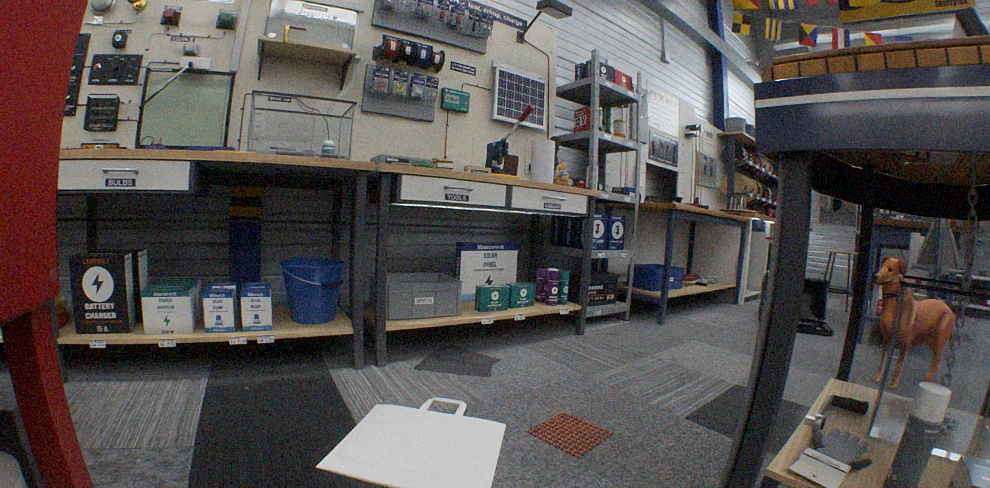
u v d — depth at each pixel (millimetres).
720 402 1319
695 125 3484
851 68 382
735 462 572
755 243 3709
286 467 846
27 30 124
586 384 1536
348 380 1436
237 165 1313
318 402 1225
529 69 2354
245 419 1032
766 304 550
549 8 1954
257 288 1414
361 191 1489
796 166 494
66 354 1106
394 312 1715
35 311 182
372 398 1308
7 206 138
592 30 3048
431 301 1799
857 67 374
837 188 859
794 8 3277
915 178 810
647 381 1562
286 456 892
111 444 712
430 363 1692
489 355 1853
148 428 843
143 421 868
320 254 2097
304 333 1428
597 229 2452
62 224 1289
